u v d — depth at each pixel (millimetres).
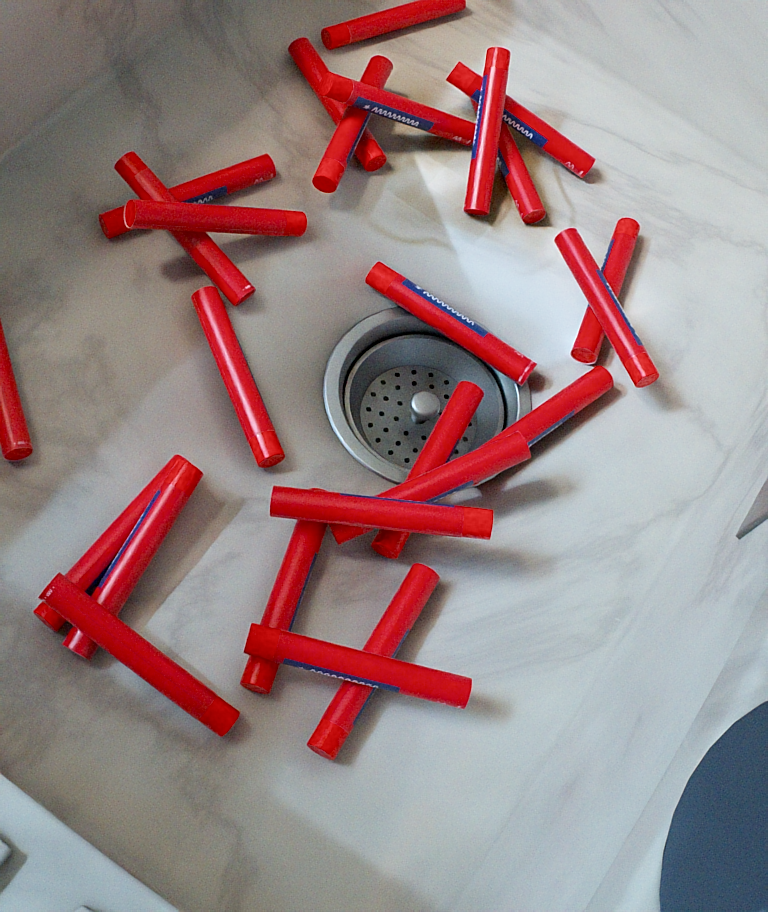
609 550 496
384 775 435
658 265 571
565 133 599
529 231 564
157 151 543
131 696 430
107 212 508
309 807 425
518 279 550
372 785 433
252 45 585
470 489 496
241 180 532
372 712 445
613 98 618
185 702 418
